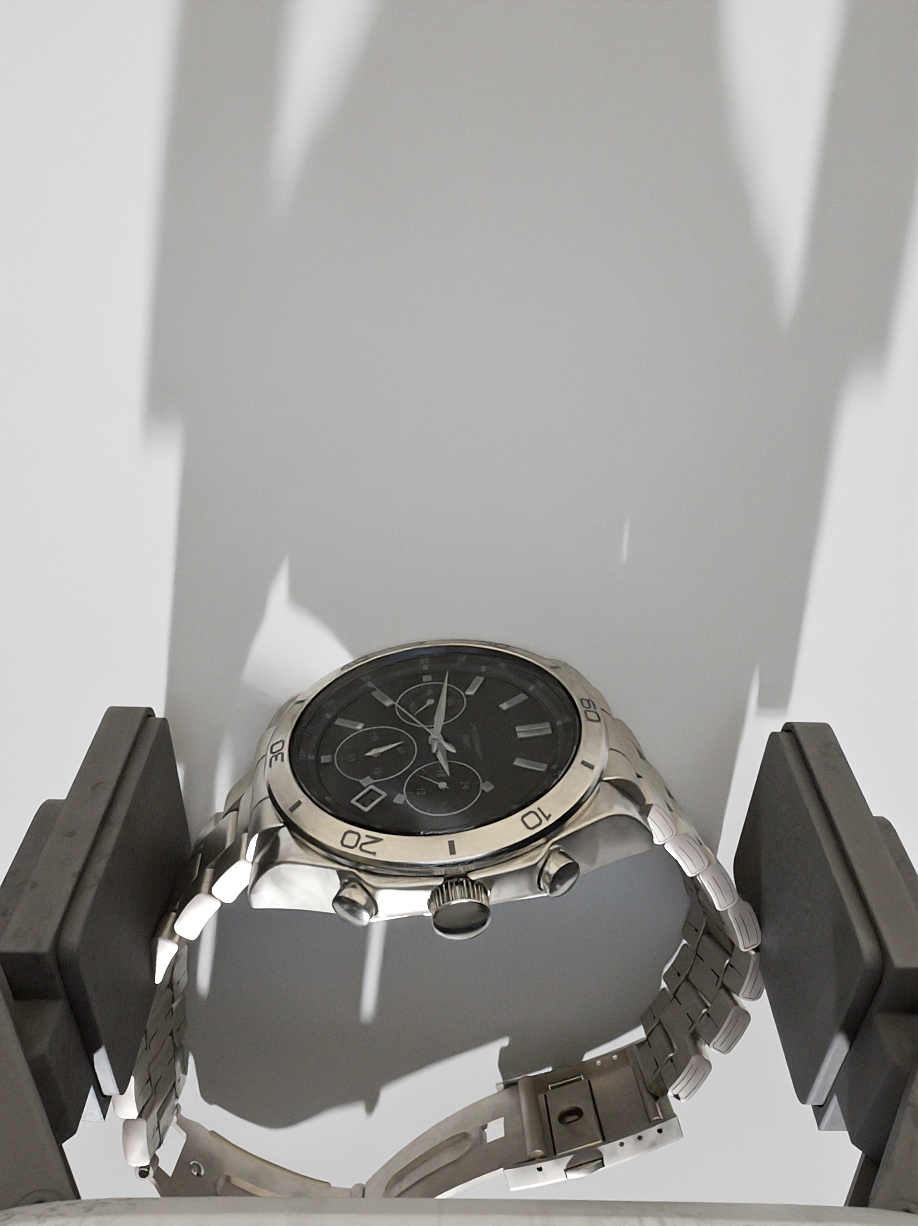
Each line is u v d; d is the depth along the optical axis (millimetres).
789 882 123
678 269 143
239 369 142
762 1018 157
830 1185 160
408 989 153
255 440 143
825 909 111
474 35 138
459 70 138
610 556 147
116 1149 154
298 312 141
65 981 101
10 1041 91
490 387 144
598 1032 155
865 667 151
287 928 151
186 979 148
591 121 140
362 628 147
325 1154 156
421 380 143
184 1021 150
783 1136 159
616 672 149
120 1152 154
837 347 145
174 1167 142
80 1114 107
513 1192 158
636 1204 79
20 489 142
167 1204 76
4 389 140
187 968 148
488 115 139
